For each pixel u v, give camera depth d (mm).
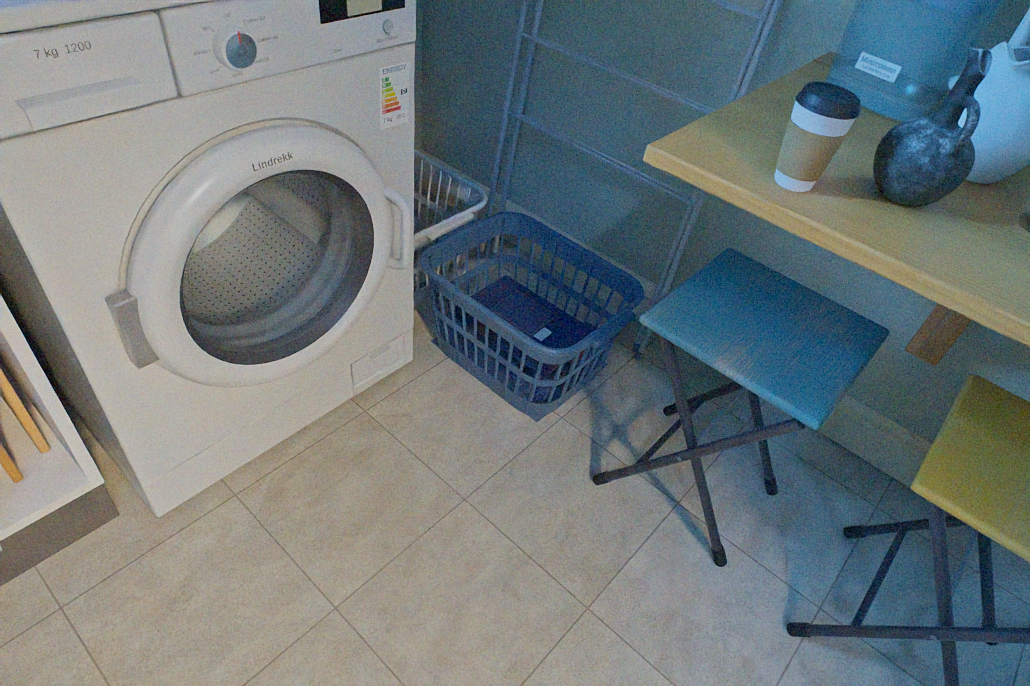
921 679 1106
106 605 1051
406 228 1099
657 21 1320
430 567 1157
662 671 1069
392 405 1419
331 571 1133
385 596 1111
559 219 1759
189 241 855
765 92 955
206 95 816
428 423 1393
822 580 1222
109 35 698
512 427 1410
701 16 1256
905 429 1362
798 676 1087
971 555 1297
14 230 737
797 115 691
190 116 814
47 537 1072
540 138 1673
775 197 725
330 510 1218
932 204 753
